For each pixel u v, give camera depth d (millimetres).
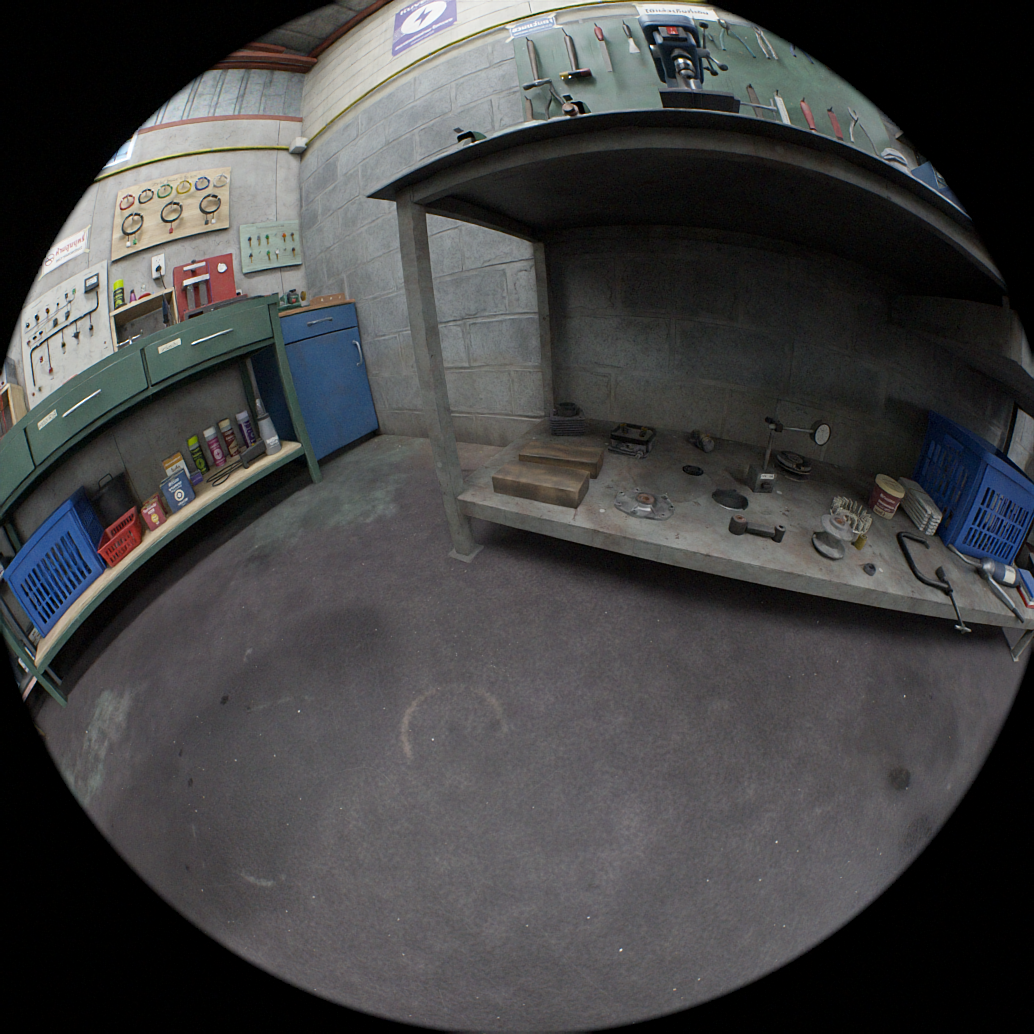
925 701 202
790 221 363
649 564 753
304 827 260
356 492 1195
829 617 502
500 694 511
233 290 964
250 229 929
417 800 342
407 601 713
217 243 814
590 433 1017
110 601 592
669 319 853
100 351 450
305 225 1199
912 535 396
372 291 1286
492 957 112
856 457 709
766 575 467
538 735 441
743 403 868
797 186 214
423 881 223
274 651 570
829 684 376
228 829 194
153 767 208
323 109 651
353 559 851
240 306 751
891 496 458
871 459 673
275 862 181
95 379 320
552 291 975
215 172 512
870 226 188
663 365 945
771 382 784
